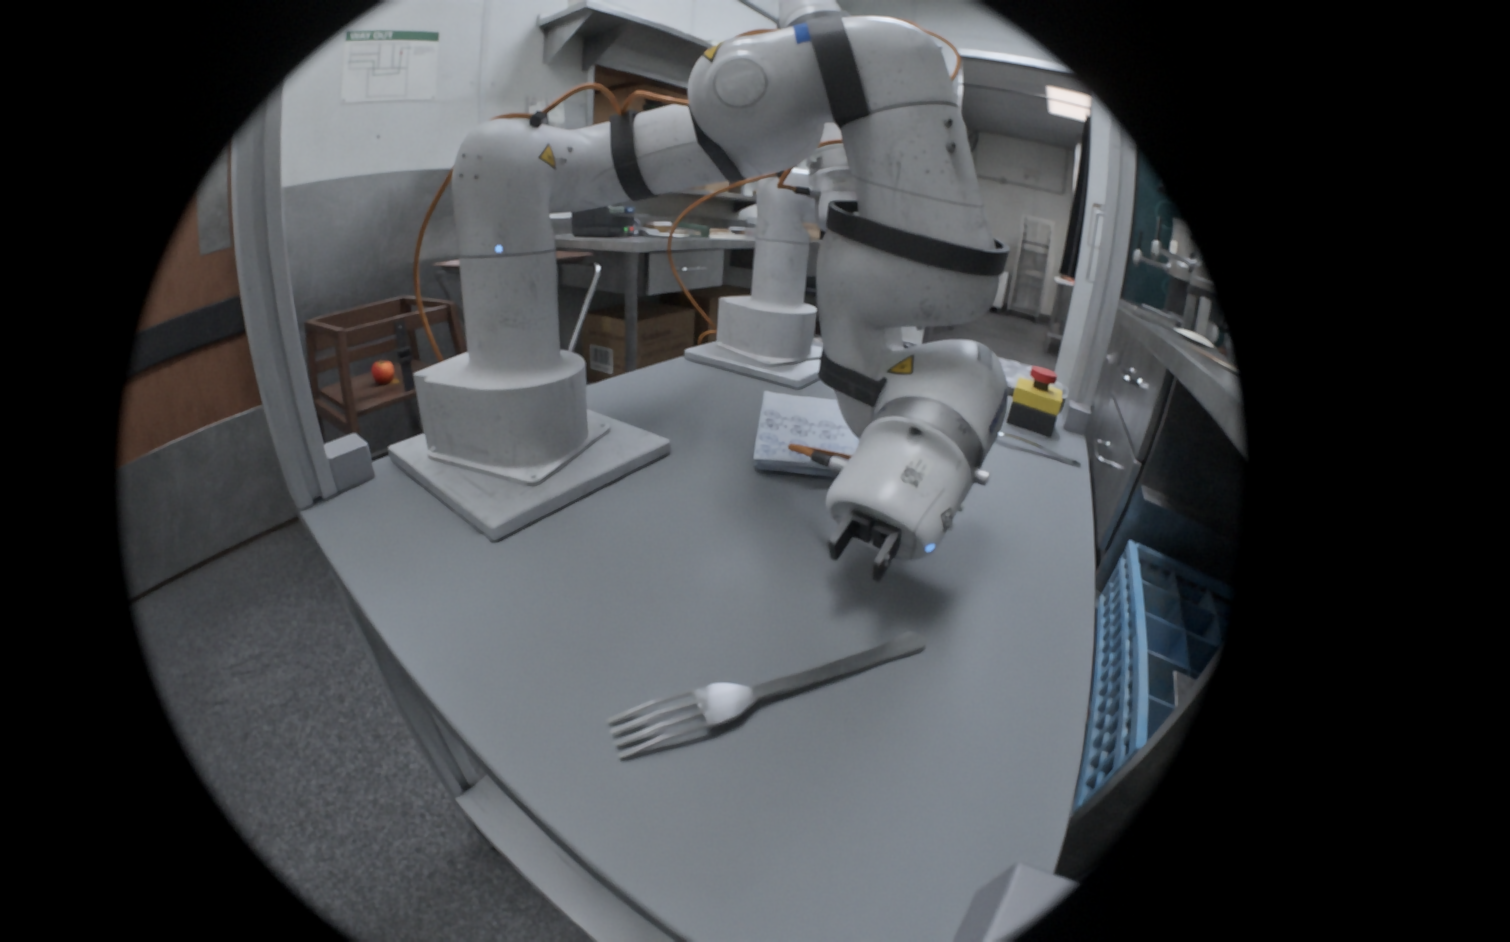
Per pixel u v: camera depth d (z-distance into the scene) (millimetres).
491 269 350
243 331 1197
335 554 326
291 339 321
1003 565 345
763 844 178
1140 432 698
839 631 290
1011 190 6746
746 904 155
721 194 2329
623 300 2436
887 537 272
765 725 233
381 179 1343
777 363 715
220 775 700
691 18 1972
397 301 1454
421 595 300
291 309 313
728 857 173
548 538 361
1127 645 525
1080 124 4368
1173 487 635
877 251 274
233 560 1334
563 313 2184
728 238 1960
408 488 413
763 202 652
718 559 348
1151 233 1216
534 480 395
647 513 395
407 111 1294
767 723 234
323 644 1105
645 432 494
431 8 1131
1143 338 728
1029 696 237
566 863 550
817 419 544
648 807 193
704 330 2315
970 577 334
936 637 283
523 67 1523
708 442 513
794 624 295
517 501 376
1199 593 598
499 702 236
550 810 188
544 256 367
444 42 1247
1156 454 645
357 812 742
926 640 282
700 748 221
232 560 1333
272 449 1412
